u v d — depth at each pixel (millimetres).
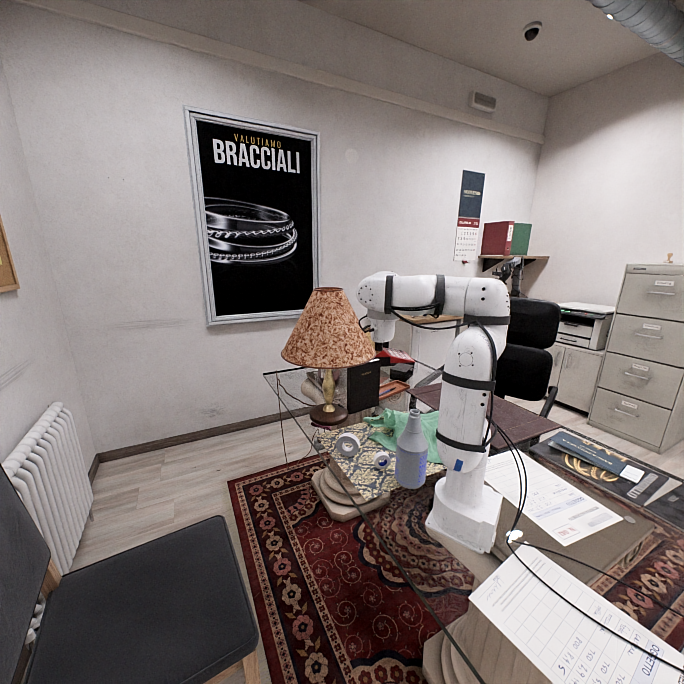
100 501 1776
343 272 2584
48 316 1630
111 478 1957
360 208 2514
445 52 2462
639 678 468
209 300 2145
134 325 1999
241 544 1514
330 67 2154
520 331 1746
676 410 2155
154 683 665
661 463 2142
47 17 1518
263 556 1455
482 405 525
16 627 638
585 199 2984
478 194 3039
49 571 838
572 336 2770
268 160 2112
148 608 808
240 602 823
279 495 1822
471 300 584
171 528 1605
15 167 1484
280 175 2170
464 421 542
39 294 1560
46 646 724
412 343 2424
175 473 2006
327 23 2079
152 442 2214
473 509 681
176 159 1887
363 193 2494
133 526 1615
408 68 2410
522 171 3240
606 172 2817
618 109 2694
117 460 2127
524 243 3228
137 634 753
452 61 2566
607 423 2496
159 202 1901
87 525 1619
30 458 1070
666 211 2506
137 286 1955
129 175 1805
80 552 1473
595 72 2714
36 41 1521
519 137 3075
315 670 1058
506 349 1805
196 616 789
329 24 2086
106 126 1710
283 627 1179
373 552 1479
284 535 1564
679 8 2007
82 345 1901
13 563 684
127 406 2095
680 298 2048
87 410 1996
